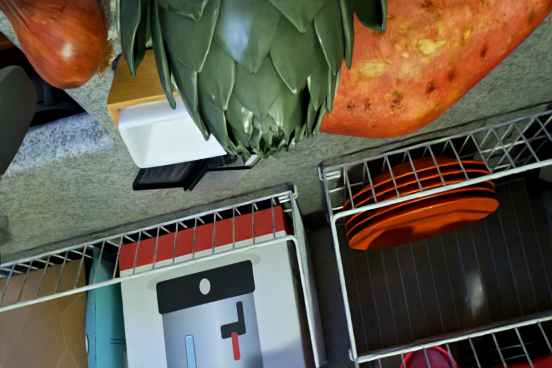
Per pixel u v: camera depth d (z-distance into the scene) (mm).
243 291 816
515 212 1014
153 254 845
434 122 707
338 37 236
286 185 819
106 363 808
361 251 1089
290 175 780
